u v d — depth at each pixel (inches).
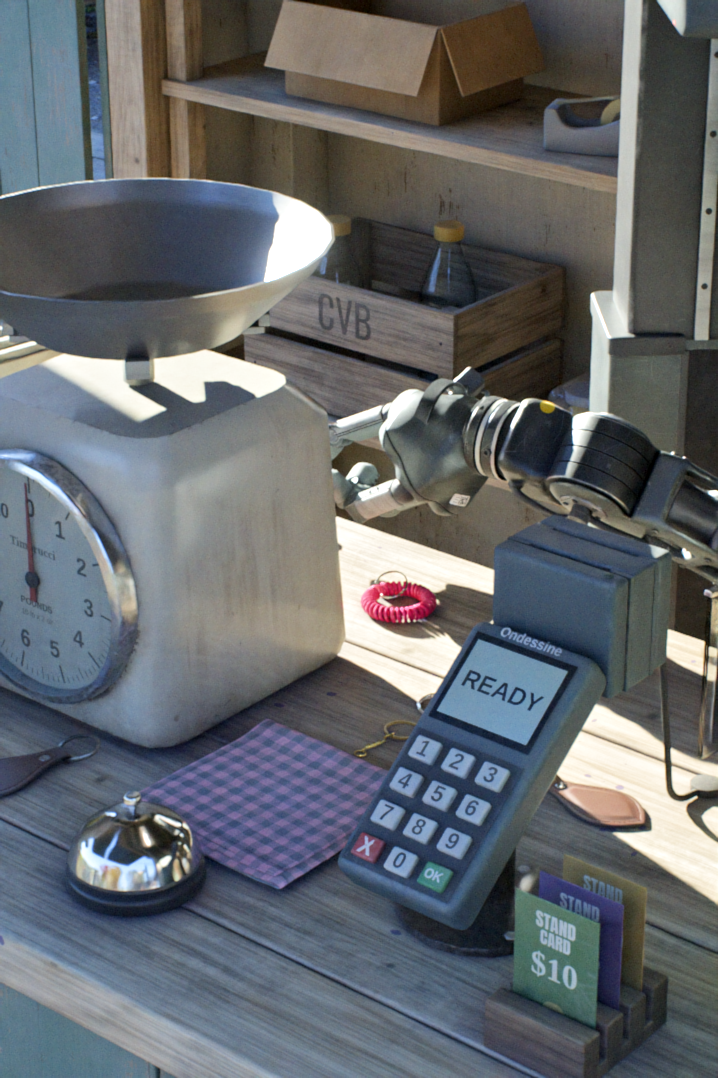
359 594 72.12
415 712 65.56
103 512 61.22
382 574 72.08
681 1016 53.09
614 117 119.24
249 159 146.10
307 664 66.66
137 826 56.73
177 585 61.69
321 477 65.23
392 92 126.43
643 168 72.08
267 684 65.45
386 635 69.69
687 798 61.14
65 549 62.22
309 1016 53.15
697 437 75.60
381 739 64.23
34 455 62.06
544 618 55.97
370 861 53.97
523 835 59.87
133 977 54.50
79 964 54.97
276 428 63.59
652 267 73.40
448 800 53.93
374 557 74.44
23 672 65.14
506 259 136.22
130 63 133.81
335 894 57.52
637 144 71.83
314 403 65.04
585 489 68.32
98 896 56.58
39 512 62.41
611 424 68.62
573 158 119.76
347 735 64.43
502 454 69.65
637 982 51.95
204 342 61.10
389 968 54.78
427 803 54.17
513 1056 51.60
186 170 136.12
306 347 134.71
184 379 64.79
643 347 74.20
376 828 54.50
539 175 119.73
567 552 55.93
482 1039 52.37
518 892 50.88
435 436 70.76
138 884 56.28
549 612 55.81
